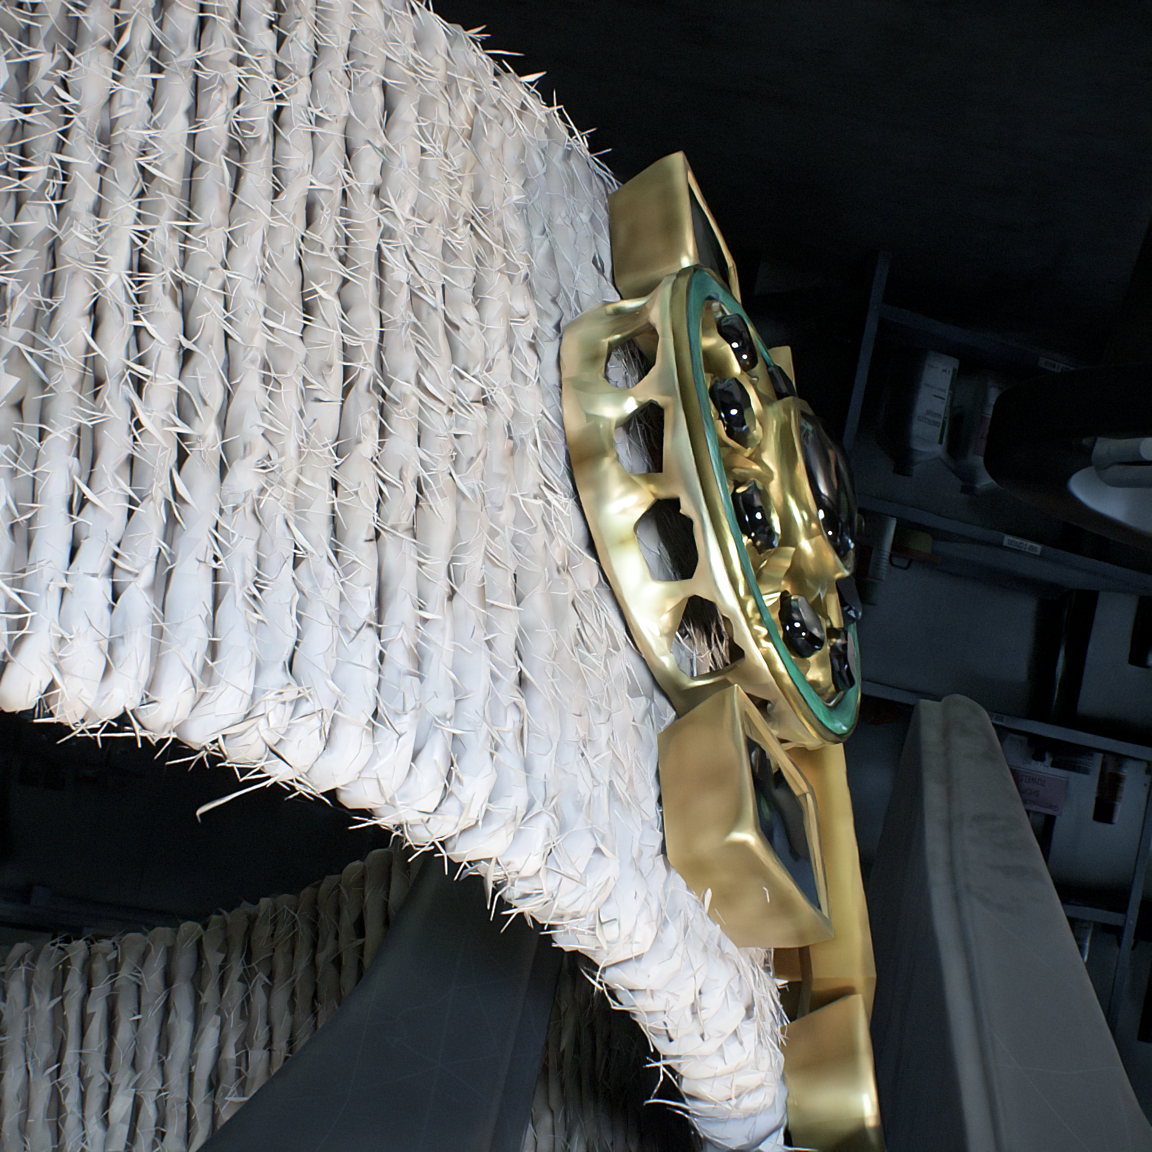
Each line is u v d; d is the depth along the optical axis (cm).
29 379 10.9
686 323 12.3
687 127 646.5
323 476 11.1
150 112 12.0
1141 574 796.8
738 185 696.3
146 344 11.1
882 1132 12.0
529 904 10.8
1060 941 13.1
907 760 14.6
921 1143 12.8
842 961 12.3
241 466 10.9
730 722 11.6
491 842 10.7
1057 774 815.7
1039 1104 12.2
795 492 12.3
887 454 805.0
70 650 10.1
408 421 11.6
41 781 1557.6
